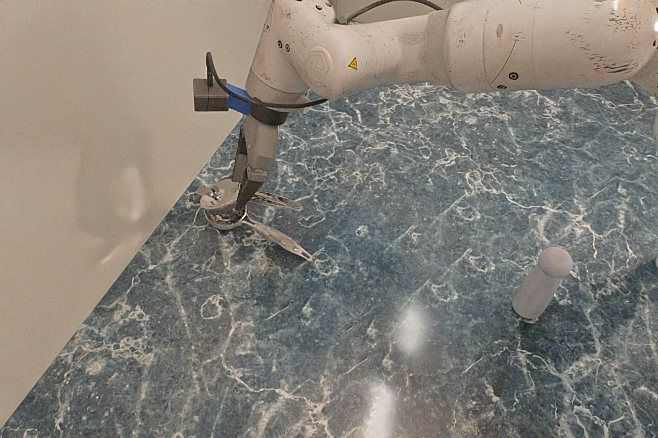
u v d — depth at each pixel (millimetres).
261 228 808
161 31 696
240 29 897
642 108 1029
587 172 916
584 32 388
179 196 872
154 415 645
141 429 634
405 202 870
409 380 675
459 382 673
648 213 856
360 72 532
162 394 662
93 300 733
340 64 515
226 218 843
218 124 925
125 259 778
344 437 629
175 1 705
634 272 782
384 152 947
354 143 962
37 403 654
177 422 640
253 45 962
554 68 413
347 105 1032
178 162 837
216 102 618
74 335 714
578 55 397
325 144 960
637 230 833
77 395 661
